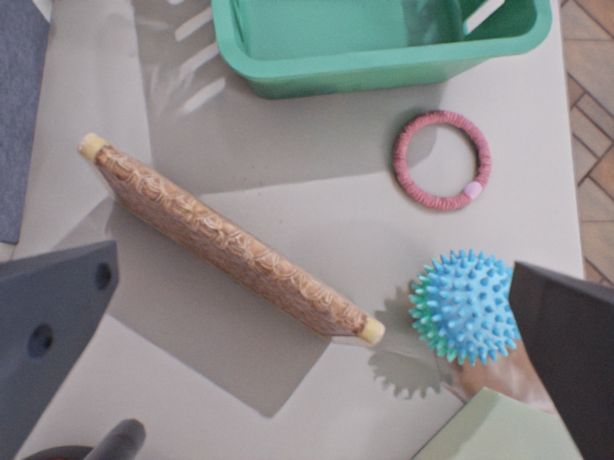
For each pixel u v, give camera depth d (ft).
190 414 1.012
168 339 1.024
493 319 0.897
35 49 0.917
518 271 0.357
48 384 0.294
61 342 0.302
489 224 1.140
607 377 0.263
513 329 0.920
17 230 0.907
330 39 1.134
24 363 0.272
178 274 1.041
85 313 0.324
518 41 0.891
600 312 0.268
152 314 1.025
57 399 0.985
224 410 1.021
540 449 0.795
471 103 1.170
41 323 0.282
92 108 1.059
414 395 1.073
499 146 1.166
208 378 1.024
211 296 1.044
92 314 0.332
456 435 0.999
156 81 1.083
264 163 1.092
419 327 0.969
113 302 1.019
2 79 0.810
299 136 1.109
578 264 1.156
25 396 0.275
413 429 1.064
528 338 0.336
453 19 1.139
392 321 1.086
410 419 1.066
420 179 1.132
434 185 1.135
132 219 1.043
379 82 1.058
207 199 1.067
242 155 1.088
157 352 1.018
